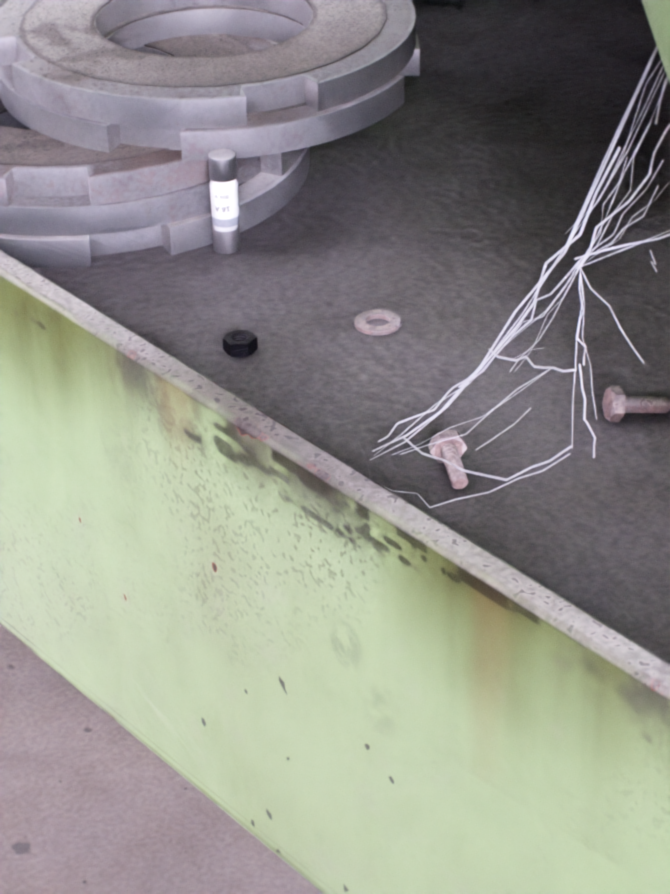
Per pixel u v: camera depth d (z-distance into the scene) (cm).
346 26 81.5
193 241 77.8
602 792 53.0
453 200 81.1
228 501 62.3
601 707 51.8
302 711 63.4
